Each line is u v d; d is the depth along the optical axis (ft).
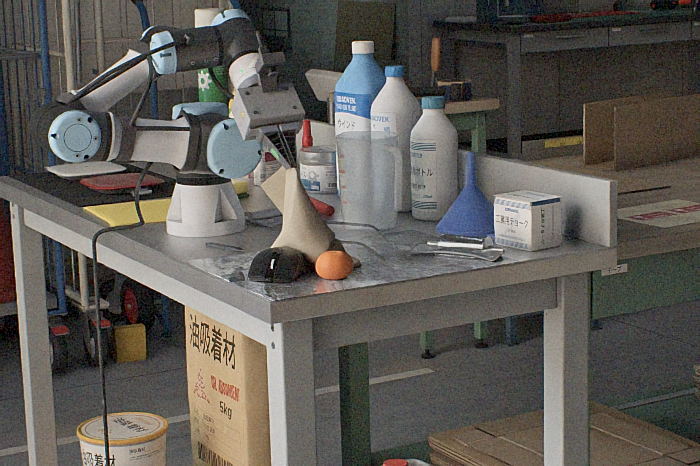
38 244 10.128
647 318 16.871
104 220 8.482
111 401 14.430
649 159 10.882
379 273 6.954
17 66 15.732
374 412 13.867
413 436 13.179
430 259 7.216
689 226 8.656
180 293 7.762
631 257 8.356
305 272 6.989
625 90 28.290
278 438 6.819
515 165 7.985
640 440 10.340
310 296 6.597
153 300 16.600
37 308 10.194
